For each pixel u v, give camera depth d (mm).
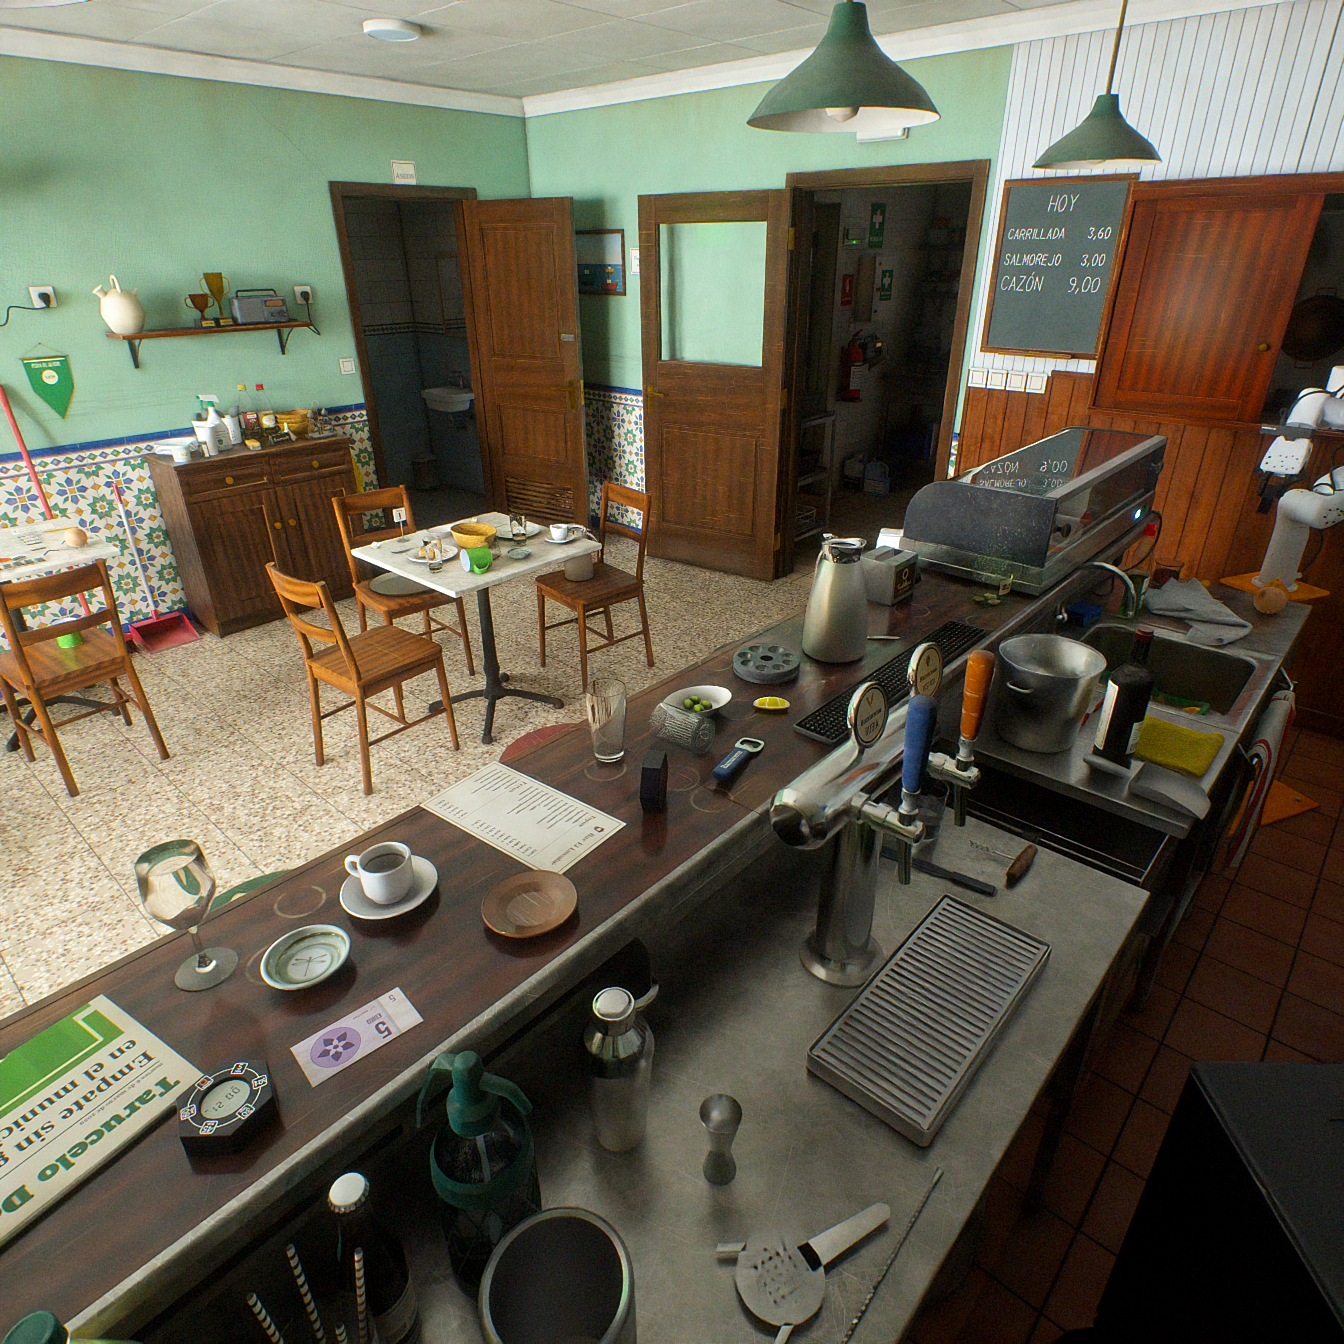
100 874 2714
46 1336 536
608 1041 902
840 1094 1044
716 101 4277
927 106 1143
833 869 1143
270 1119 804
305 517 4468
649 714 1502
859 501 6574
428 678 3930
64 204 3663
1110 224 3319
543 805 1258
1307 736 3417
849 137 3893
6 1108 813
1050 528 1898
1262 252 3028
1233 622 2280
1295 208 2929
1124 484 2319
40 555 3275
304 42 3641
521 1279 735
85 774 3232
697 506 5089
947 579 2093
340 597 4797
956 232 6578
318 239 4480
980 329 3794
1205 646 2207
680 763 1359
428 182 4832
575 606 3654
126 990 951
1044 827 1774
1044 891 1367
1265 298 3067
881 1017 1144
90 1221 725
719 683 1606
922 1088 1020
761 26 3434
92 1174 762
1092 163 1953
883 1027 1129
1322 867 2705
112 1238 713
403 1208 924
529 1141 810
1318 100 2817
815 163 4042
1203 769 1657
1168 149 3127
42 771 3253
